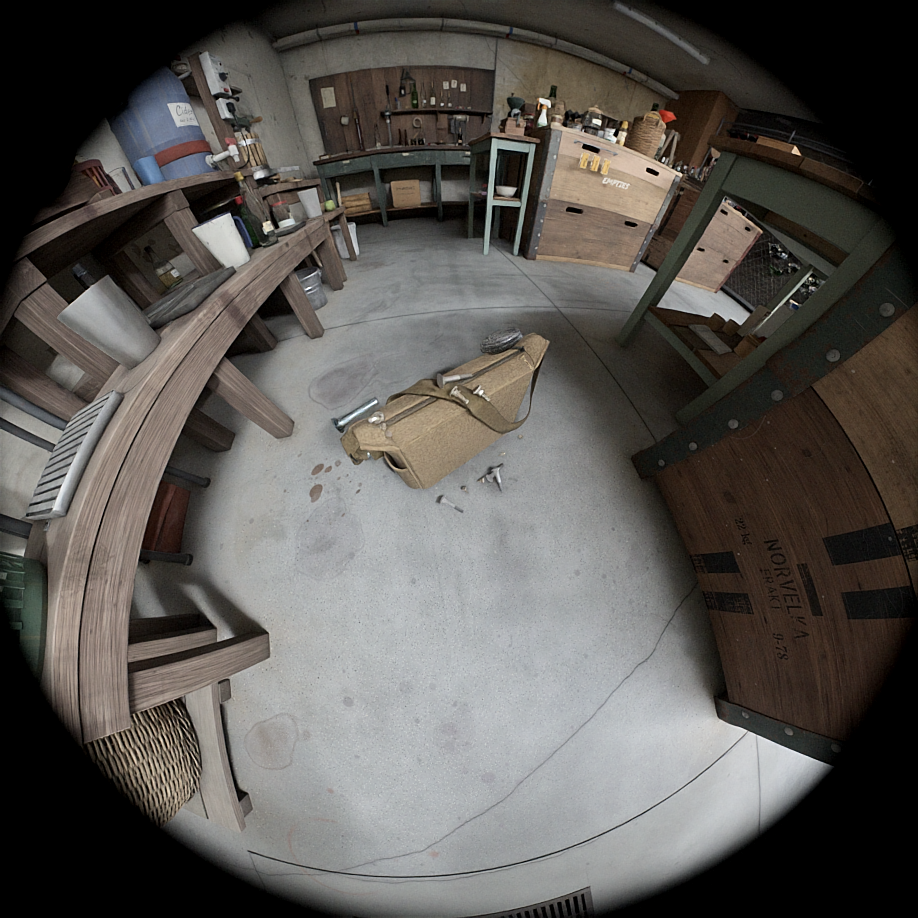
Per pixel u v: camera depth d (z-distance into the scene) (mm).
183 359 252
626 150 705
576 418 646
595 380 736
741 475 285
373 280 1154
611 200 1005
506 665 346
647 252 1658
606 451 590
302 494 509
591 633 370
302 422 621
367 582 420
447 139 1593
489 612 398
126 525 143
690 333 585
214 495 489
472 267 1255
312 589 403
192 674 160
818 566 140
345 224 1147
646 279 1467
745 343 527
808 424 166
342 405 655
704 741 199
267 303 1094
